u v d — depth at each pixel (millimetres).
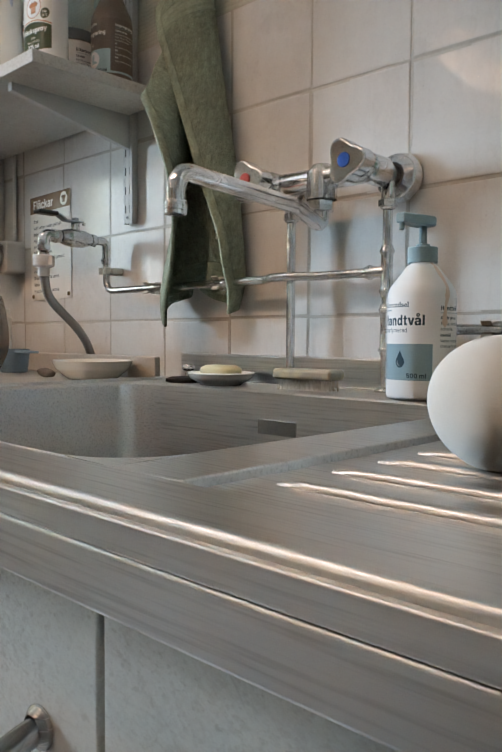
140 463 351
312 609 182
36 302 1458
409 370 727
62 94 1101
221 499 273
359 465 379
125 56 1123
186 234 1115
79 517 255
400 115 862
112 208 1268
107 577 244
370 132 892
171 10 1030
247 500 272
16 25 1105
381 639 168
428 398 357
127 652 275
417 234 852
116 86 1069
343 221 925
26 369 1275
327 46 933
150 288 1146
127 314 1248
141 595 232
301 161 970
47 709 318
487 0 781
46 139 1351
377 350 896
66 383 966
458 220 815
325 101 938
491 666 149
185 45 1016
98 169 1294
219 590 206
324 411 780
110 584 243
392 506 283
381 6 874
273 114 1001
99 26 1111
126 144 1202
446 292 723
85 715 297
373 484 329
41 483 283
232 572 202
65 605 305
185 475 321
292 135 979
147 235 1203
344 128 919
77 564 257
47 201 1411
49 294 1151
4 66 1019
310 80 954
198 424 920
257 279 984
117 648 280
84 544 255
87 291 1331
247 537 207
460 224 813
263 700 226
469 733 153
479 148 794
